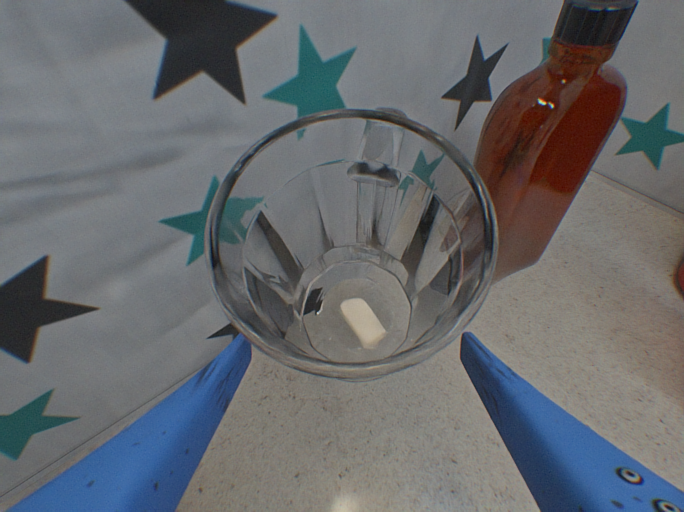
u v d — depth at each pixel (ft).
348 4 0.582
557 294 1.021
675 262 1.062
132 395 0.834
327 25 0.581
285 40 0.555
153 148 0.533
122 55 0.444
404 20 0.666
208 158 0.595
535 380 0.873
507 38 0.880
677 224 1.154
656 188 1.174
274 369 0.939
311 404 0.875
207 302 0.799
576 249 1.119
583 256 1.100
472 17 0.766
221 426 0.857
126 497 0.191
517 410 0.264
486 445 0.791
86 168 0.495
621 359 0.891
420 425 0.827
